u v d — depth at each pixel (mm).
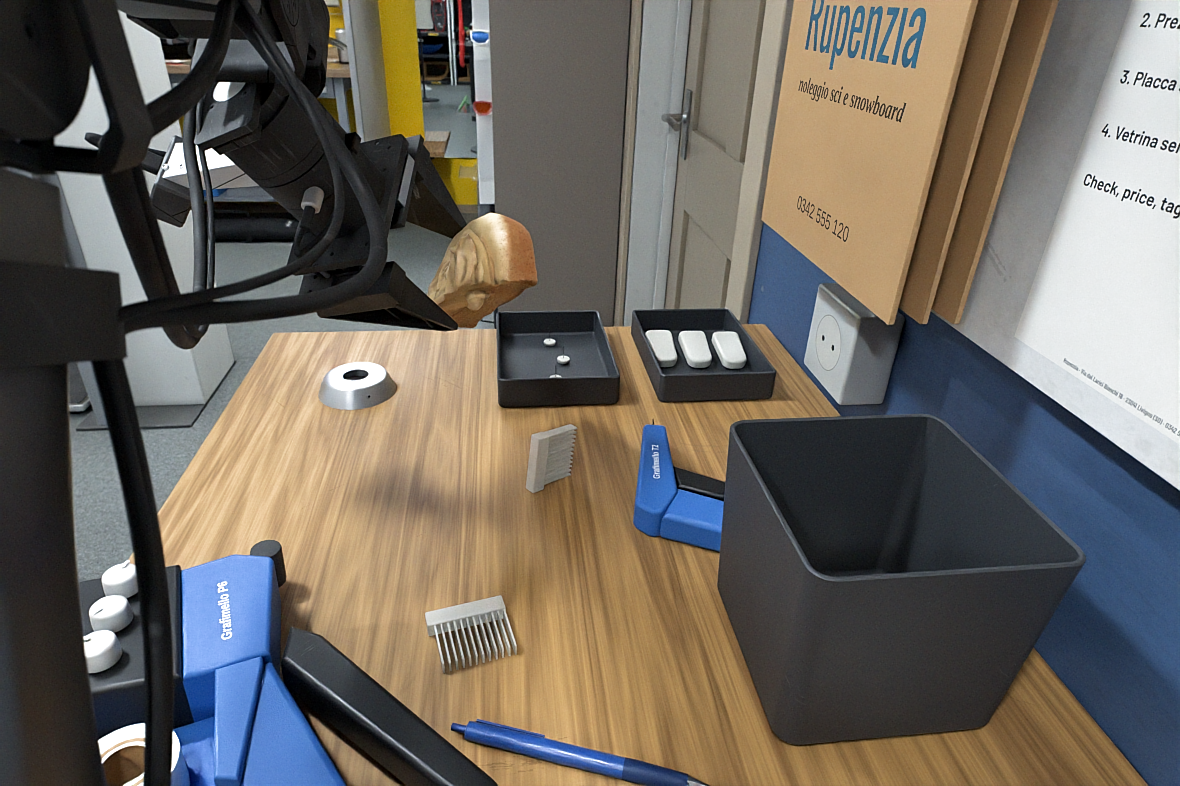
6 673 135
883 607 334
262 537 524
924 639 350
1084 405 391
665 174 1758
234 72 376
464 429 663
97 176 2030
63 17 151
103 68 149
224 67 377
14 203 141
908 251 422
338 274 481
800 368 798
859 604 330
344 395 686
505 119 1740
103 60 149
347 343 816
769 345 850
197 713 381
